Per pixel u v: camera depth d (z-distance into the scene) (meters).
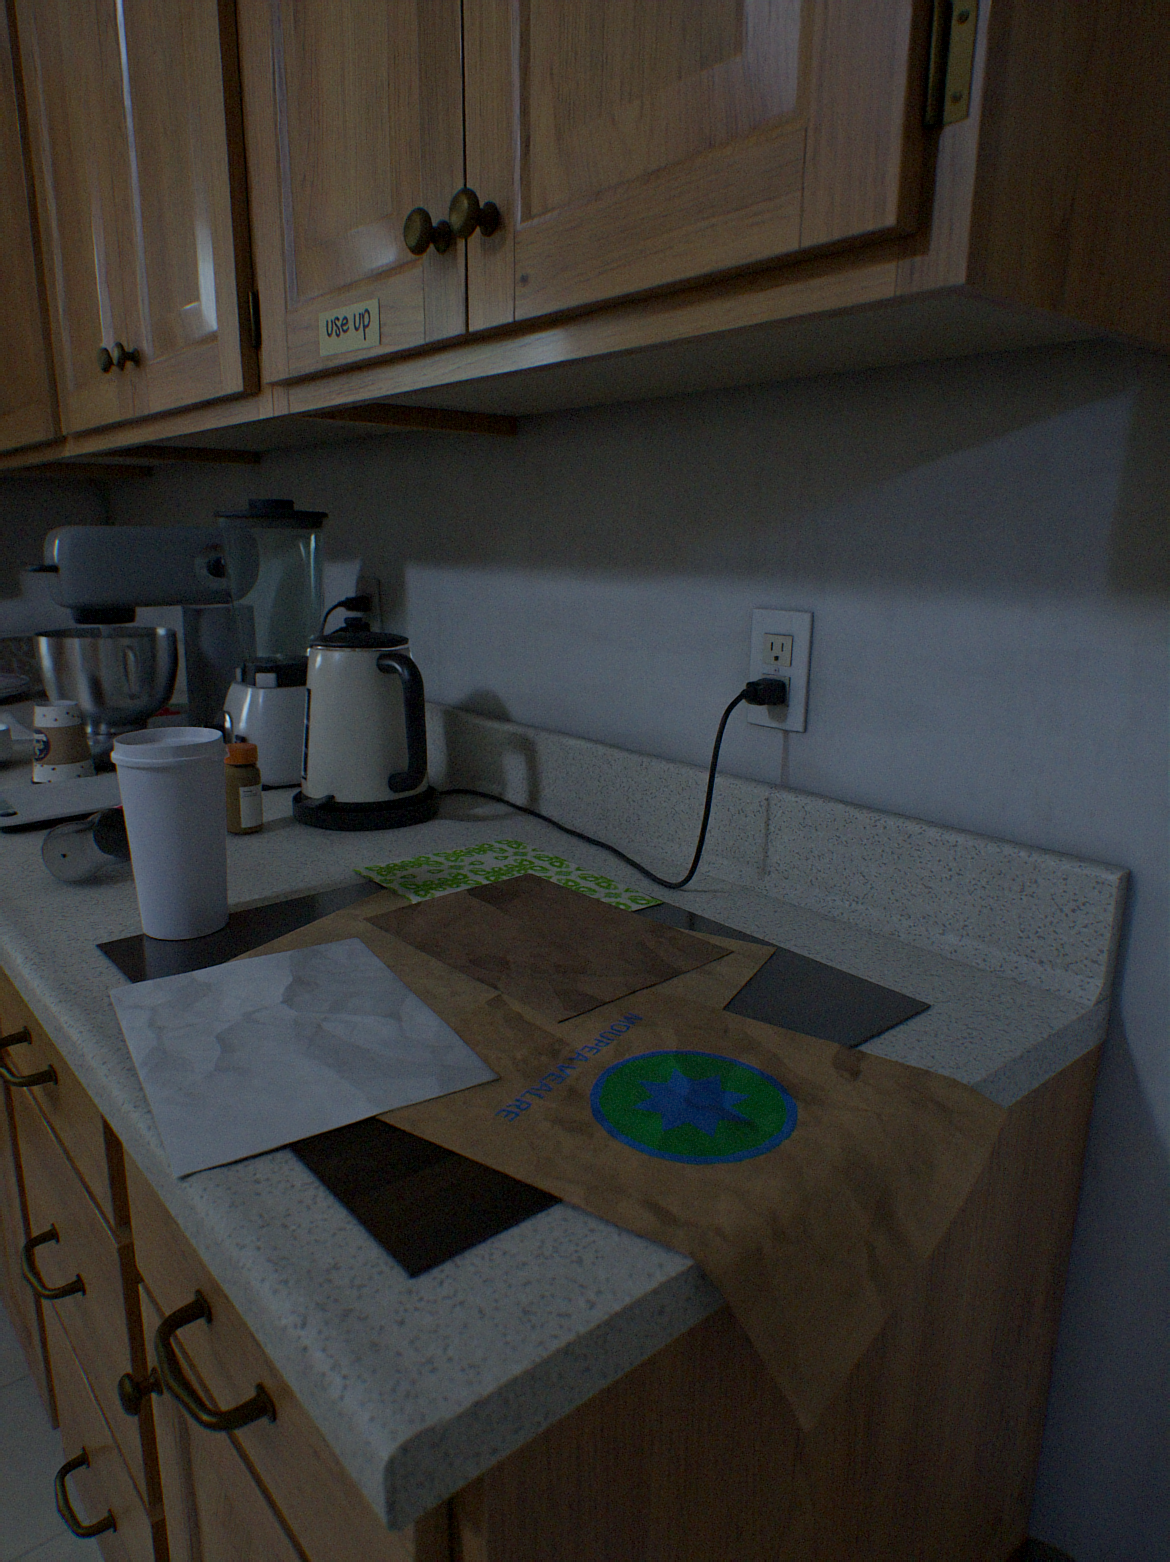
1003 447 0.784
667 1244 0.498
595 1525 0.482
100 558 1.464
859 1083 0.644
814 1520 0.630
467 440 1.317
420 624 1.473
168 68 1.079
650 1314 0.475
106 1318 0.908
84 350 1.439
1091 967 0.771
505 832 1.193
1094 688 0.759
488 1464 0.422
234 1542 0.690
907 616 0.869
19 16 1.431
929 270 0.491
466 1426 0.409
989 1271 0.734
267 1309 0.465
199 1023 0.714
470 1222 0.512
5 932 0.882
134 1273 0.843
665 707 1.112
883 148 0.479
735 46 0.534
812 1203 0.539
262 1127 0.591
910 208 0.485
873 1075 0.654
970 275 0.481
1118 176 0.551
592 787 1.196
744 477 0.980
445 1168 0.556
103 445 1.498
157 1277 0.735
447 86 0.722
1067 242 0.531
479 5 0.683
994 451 0.789
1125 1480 0.836
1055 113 0.500
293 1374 0.450
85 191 1.335
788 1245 0.517
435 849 1.127
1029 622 0.789
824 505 0.916
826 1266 0.524
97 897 0.970
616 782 1.162
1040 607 0.780
